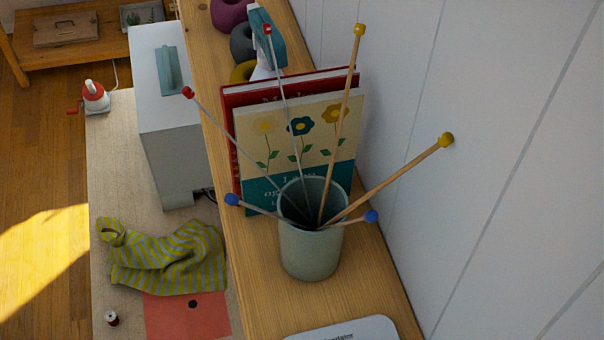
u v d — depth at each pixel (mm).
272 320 736
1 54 3169
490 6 432
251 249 800
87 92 1888
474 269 548
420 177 640
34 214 2531
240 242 806
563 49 359
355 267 788
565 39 355
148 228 1649
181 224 1661
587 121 350
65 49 2978
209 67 1028
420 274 702
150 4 3219
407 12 588
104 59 3022
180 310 1497
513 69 418
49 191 2610
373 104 755
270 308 746
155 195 1722
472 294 564
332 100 688
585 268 380
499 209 478
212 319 1485
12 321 2225
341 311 747
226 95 664
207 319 1485
